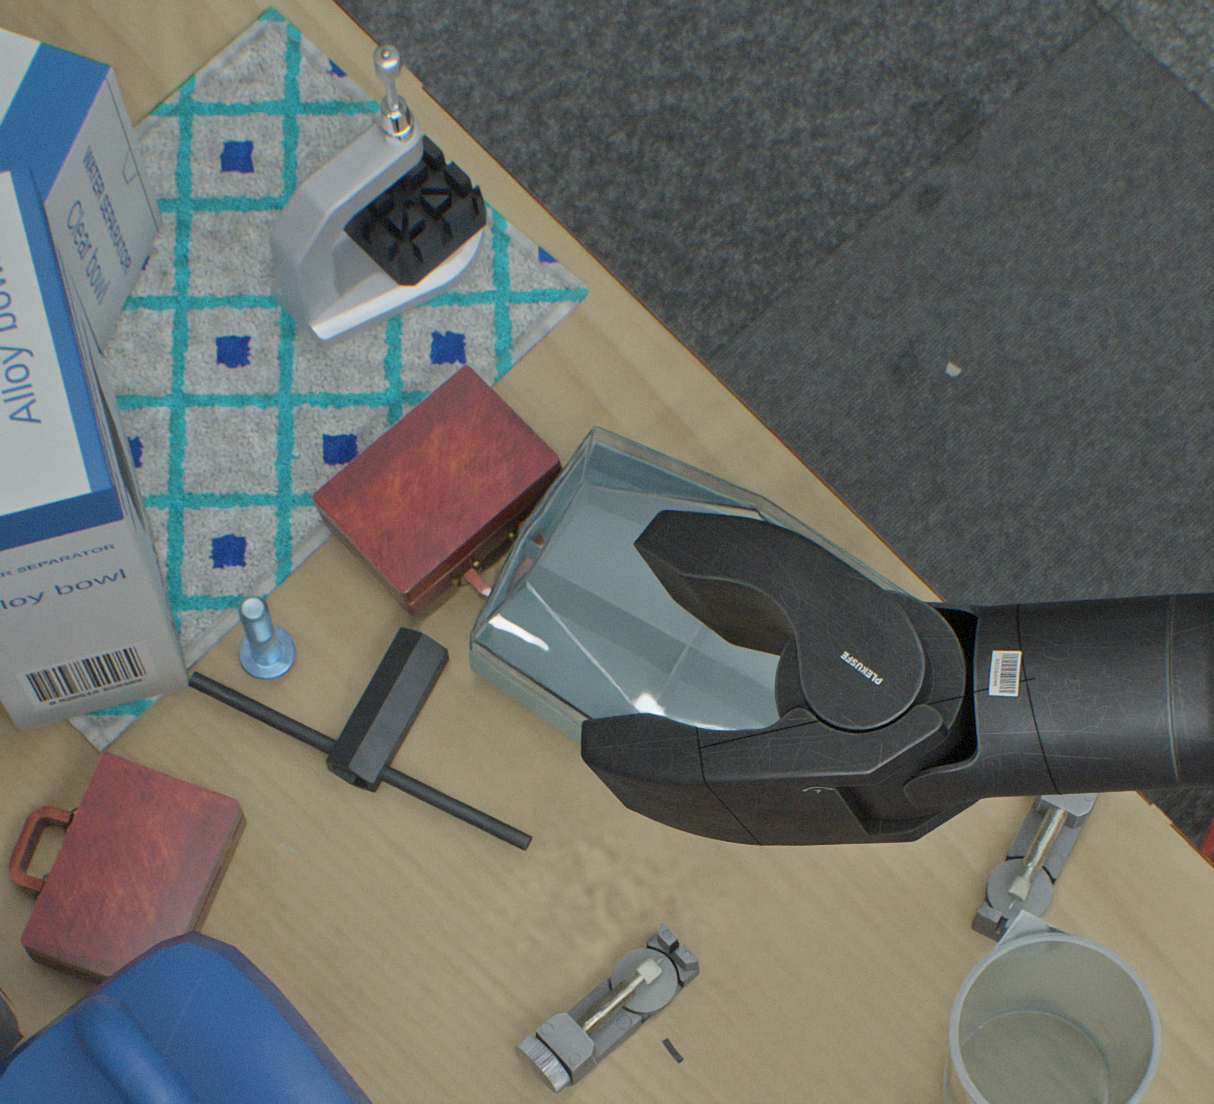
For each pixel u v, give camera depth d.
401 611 1.662
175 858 1.597
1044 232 2.700
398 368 1.690
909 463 2.649
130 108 1.732
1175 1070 1.602
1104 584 2.623
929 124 2.724
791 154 2.717
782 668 1.162
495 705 1.649
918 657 1.136
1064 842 1.618
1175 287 2.687
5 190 1.440
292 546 1.665
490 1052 1.605
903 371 2.669
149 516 1.669
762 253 2.695
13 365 1.419
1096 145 2.719
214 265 1.704
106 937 1.587
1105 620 1.137
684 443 1.685
